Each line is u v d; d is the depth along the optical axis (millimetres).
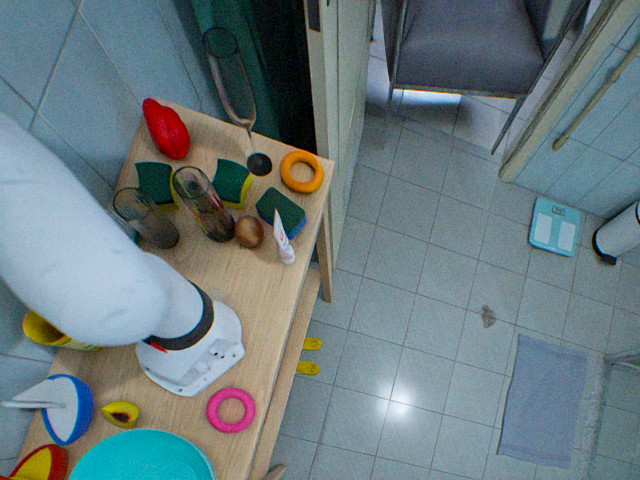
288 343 1151
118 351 583
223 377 610
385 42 1175
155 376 581
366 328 1435
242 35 748
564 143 1342
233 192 607
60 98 474
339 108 769
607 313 1650
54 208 242
